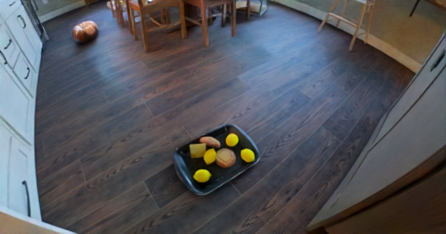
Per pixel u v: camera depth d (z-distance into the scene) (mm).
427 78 603
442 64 460
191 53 1744
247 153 982
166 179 947
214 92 1382
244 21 2315
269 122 1205
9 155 636
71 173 930
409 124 516
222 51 1771
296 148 1078
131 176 948
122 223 784
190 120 1208
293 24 2347
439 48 635
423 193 280
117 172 958
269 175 969
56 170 933
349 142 1102
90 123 1178
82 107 1279
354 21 2203
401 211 340
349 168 980
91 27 1962
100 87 1429
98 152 1034
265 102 1323
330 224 640
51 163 960
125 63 1654
